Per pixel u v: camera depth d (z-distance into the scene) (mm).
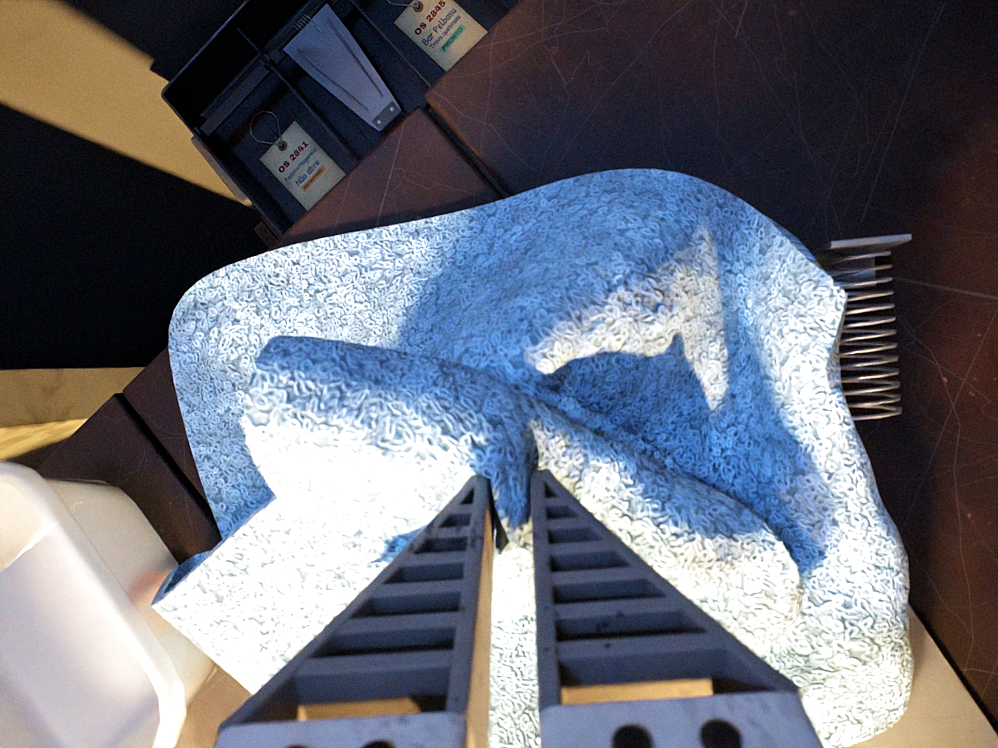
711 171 198
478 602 104
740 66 196
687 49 198
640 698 93
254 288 217
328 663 94
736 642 90
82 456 234
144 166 726
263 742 82
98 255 793
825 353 166
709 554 153
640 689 92
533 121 206
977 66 185
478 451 135
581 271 160
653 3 200
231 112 617
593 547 114
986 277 186
